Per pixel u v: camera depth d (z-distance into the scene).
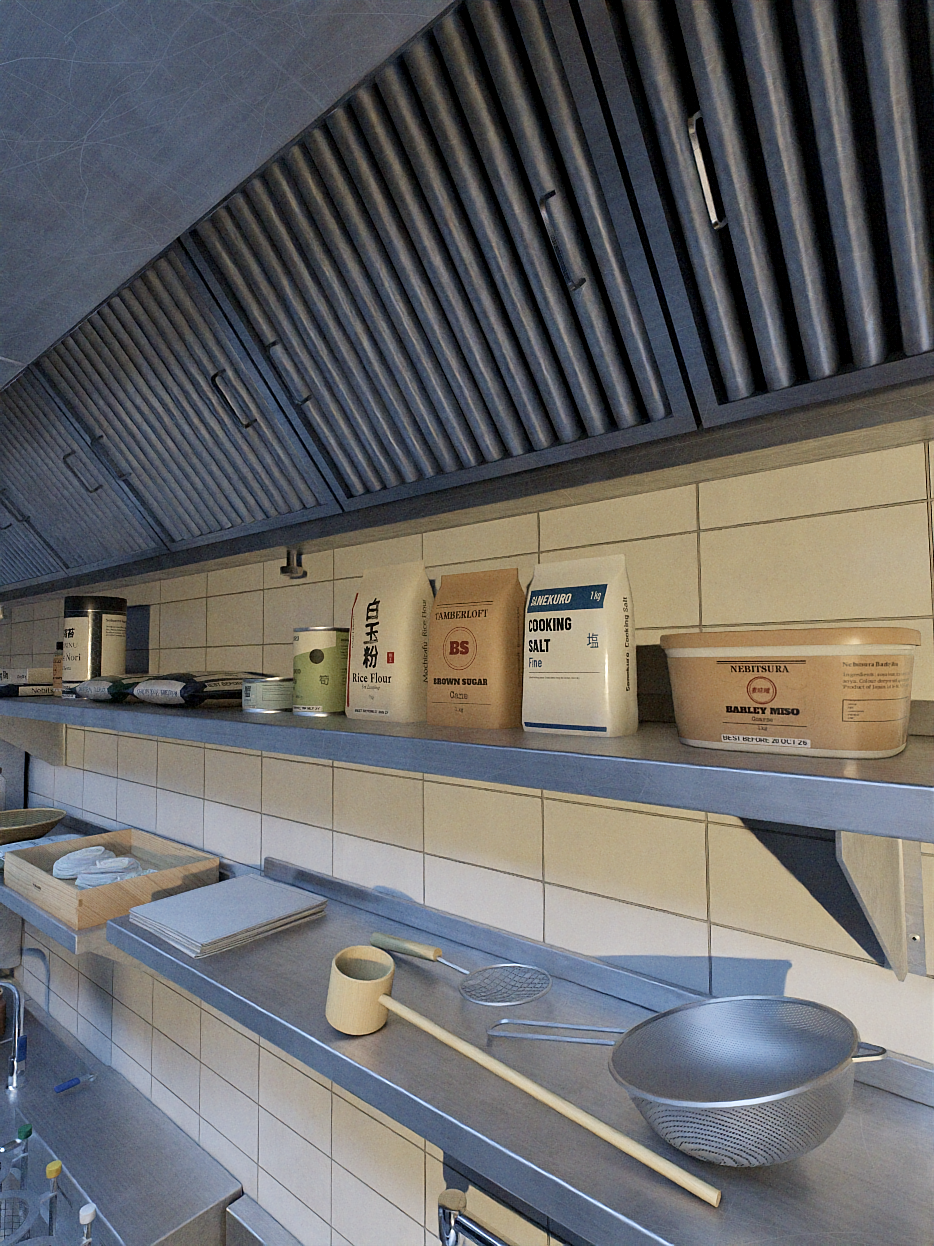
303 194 0.654
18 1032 1.614
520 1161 0.492
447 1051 0.628
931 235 0.471
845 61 0.424
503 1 0.503
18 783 1.935
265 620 1.206
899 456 0.587
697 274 0.532
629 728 0.590
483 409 0.725
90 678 1.285
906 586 0.580
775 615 0.648
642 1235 0.430
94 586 1.568
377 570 0.806
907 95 0.414
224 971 0.796
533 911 0.814
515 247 0.616
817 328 0.515
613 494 0.744
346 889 1.017
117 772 1.577
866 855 0.454
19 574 1.746
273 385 0.836
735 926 0.661
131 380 0.976
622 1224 0.439
